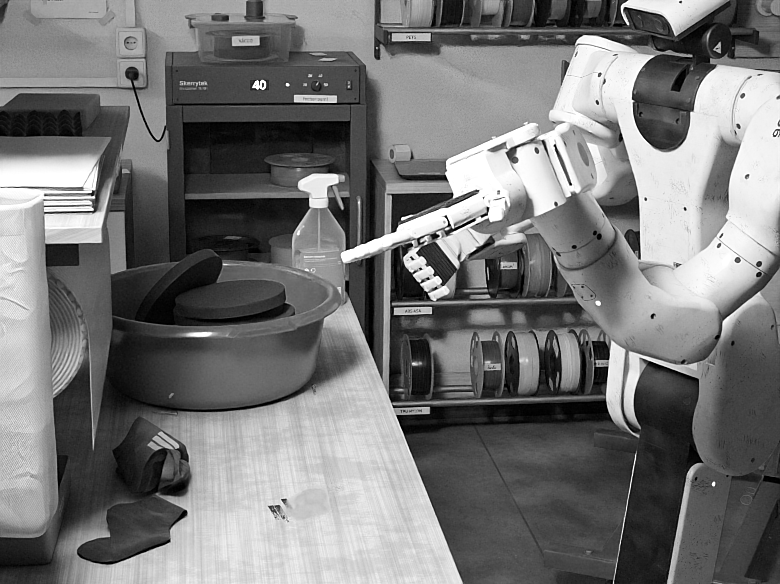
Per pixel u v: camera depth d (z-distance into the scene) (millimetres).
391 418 2100
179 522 1750
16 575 1611
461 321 4600
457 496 4077
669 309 1763
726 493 2145
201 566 1639
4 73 4207
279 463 1932
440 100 4403
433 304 4228
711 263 1815
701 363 2035
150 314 2207
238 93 3933
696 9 1885
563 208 1687
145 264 4412
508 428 4592
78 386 2212
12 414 1390
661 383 2113
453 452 4392
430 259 2409
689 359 1808
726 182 1976
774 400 2075
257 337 2076
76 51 4219
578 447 4446
